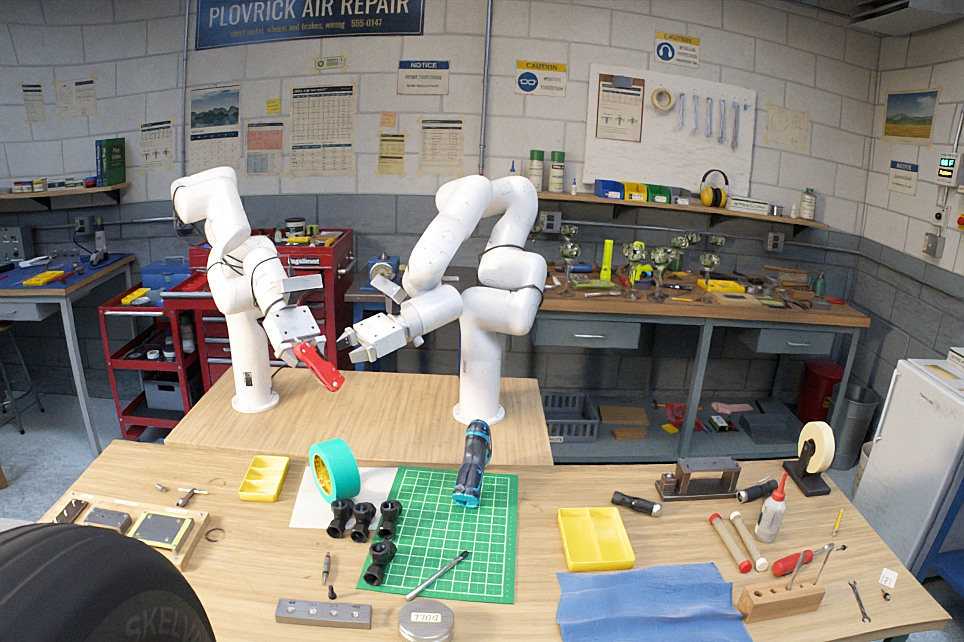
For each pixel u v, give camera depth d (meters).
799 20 2.501
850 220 2.918
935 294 2.302
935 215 2.221
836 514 1.026
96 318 2.923
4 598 0.280
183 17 2.371
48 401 2.984
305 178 2.738
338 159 2.713
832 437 1.073
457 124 2.684
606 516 1.038
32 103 2.446
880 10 2.019
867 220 2.866
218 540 0.895
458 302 1.175
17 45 2.343
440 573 0.871
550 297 2.303
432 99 2.637
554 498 1.094
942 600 1.806
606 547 0.956
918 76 2.293
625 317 2.355
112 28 2.351
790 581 0.773
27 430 2.642
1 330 2.450
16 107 2.449
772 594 0.771
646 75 2.596
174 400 2.655
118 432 2.768
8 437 2.550
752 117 2.676
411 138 2.699
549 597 0.843
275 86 2.559
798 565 0.759
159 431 2.837
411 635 0.719
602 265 2.794
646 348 3.145
